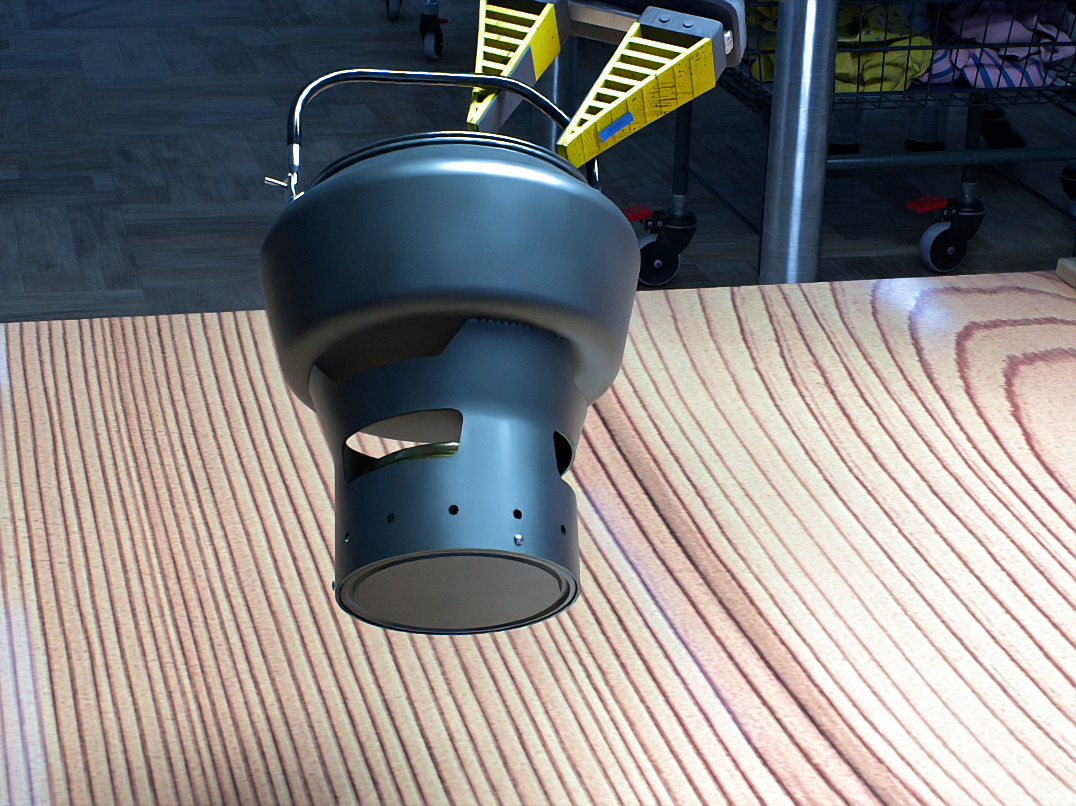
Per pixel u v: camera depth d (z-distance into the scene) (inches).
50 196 169.06
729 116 195.73
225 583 49.32
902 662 47.11
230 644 46.85
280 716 44.28
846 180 179.61
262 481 54.19
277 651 46.64
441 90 200.37
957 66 140.86
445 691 45.38
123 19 220.50
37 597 48.44
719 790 42.37
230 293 151.30
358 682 45.59
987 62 139.23
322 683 45.51
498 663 46.49
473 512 34.80
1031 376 62.09
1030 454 57.20
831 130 185.48
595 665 46.55
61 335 62.45
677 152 152.30
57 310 147.30
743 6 41.06
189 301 149.65
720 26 40.62
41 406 57.88
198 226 163.83
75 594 48.62
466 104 196.42
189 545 50.94
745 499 54.17
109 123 187.34
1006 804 42.26
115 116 189.31
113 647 46.56
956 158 139.12
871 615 48.97
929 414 59.37
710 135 190.10
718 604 49.20
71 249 158.32
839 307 66.60
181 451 55.62
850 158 137.54
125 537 51.20
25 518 51.92
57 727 43.63
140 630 47.26
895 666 46.94
